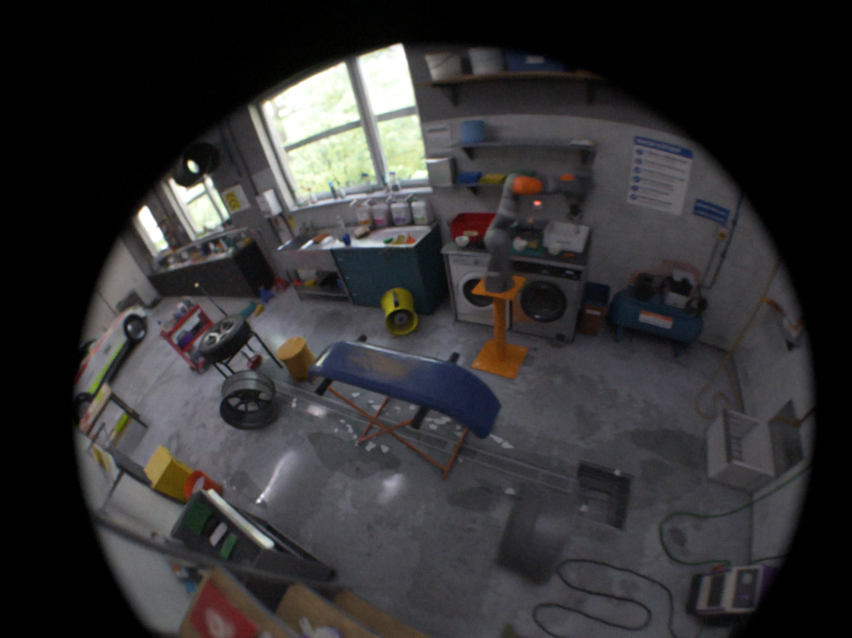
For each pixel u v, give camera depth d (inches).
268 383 107.37
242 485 95.82
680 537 64.42
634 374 97.75
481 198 99.19
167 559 46.08
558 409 94.62
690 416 84.13
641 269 93.36
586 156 70.69
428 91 68.69
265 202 126.90
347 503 86.78
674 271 79.97
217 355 99.65
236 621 27.13
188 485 87.66
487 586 67.97
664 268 88.03
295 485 92.93
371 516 83.37
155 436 121.31
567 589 64.07
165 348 179.23
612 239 90.16
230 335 99.92
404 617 66.01
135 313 199.77
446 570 71.81
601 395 95.00
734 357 92.89
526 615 62.28
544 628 59.34
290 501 89.66
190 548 49.82
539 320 106.52
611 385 96.66
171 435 118.92
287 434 106.30
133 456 116.26
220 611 27.87
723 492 67.60
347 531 81.56
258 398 110.09
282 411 113.81
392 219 122.11
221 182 126.61
